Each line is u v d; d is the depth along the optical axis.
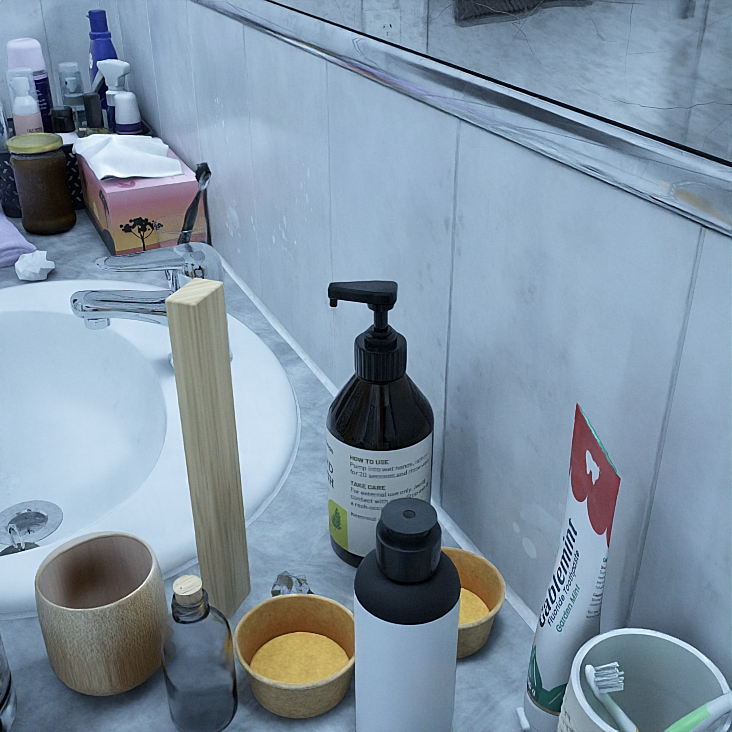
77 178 1.254
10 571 0.606
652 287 0.413
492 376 0.566
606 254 0.438
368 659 0.460
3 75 1.469
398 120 0.606
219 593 0.575
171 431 0.757
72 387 0.979
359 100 0.655
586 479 0.426
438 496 0.680
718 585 0.417
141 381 0.893
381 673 0.457
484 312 0.557
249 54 0.853
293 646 0.558
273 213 0.892
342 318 0.782
